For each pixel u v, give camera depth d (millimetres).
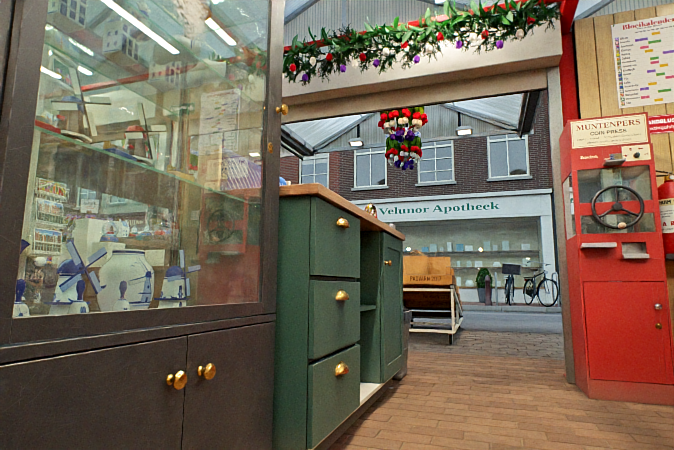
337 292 1500
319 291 1344
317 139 6903
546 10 2523
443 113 6418
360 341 2157
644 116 2397
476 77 3100
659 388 2188
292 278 1335
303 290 1317
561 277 2747
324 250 1400
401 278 2608
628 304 2280
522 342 4596
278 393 1298
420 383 2604
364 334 2155
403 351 2574
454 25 2812
